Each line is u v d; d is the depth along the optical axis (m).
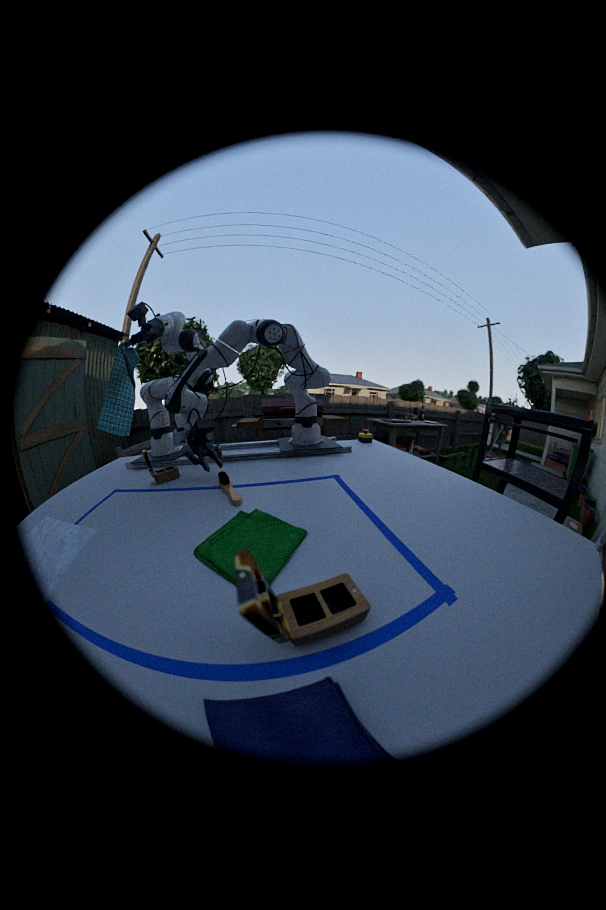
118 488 0.338
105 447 1.148
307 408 0.816
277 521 0.330
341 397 2.732
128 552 0.158
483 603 0.121
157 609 0.099
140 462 0.514
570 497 0.255
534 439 5.016
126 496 0.314
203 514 0.330
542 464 2.420
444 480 0.532
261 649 0.102
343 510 0.392
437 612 0.136
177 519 0.292
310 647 0.112
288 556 0.244
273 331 0.481
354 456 0.802
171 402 0.419
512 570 0.148
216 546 0.240
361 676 0.076
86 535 0.121
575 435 1.902
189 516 0.312
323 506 0.408
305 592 0.159
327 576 0.217
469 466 2.313
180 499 0.370
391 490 0.483
